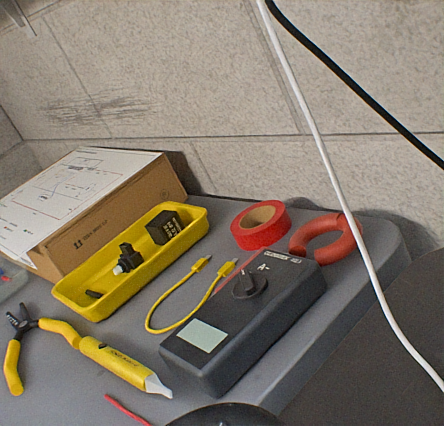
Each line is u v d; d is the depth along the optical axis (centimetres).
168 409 44.4
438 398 34.7
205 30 58.4
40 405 52.4
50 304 68.8
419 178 50.0
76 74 85.4
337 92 50.7
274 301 44.8
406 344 37.7
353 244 48.8
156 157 73.7
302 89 53.6
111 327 58.3
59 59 86.4
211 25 57.2
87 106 89.4
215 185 76.0
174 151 78.3
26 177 123.3
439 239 52.8
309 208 64.2
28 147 123.0
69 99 92.7
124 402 47.5
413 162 49.4
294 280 45.8
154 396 46.4
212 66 61.1
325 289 47.5
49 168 93.5
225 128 66.4
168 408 44.5
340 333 45.5
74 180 81.4
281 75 54.5
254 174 67.9
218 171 73.3
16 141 121.4
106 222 70.2
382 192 54.3
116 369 49.5
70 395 51.6
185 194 76.6
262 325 44.0
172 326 53.1
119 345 54.9
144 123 79.6
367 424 35.4
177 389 45.9
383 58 45.1
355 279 47.5
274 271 48.0
